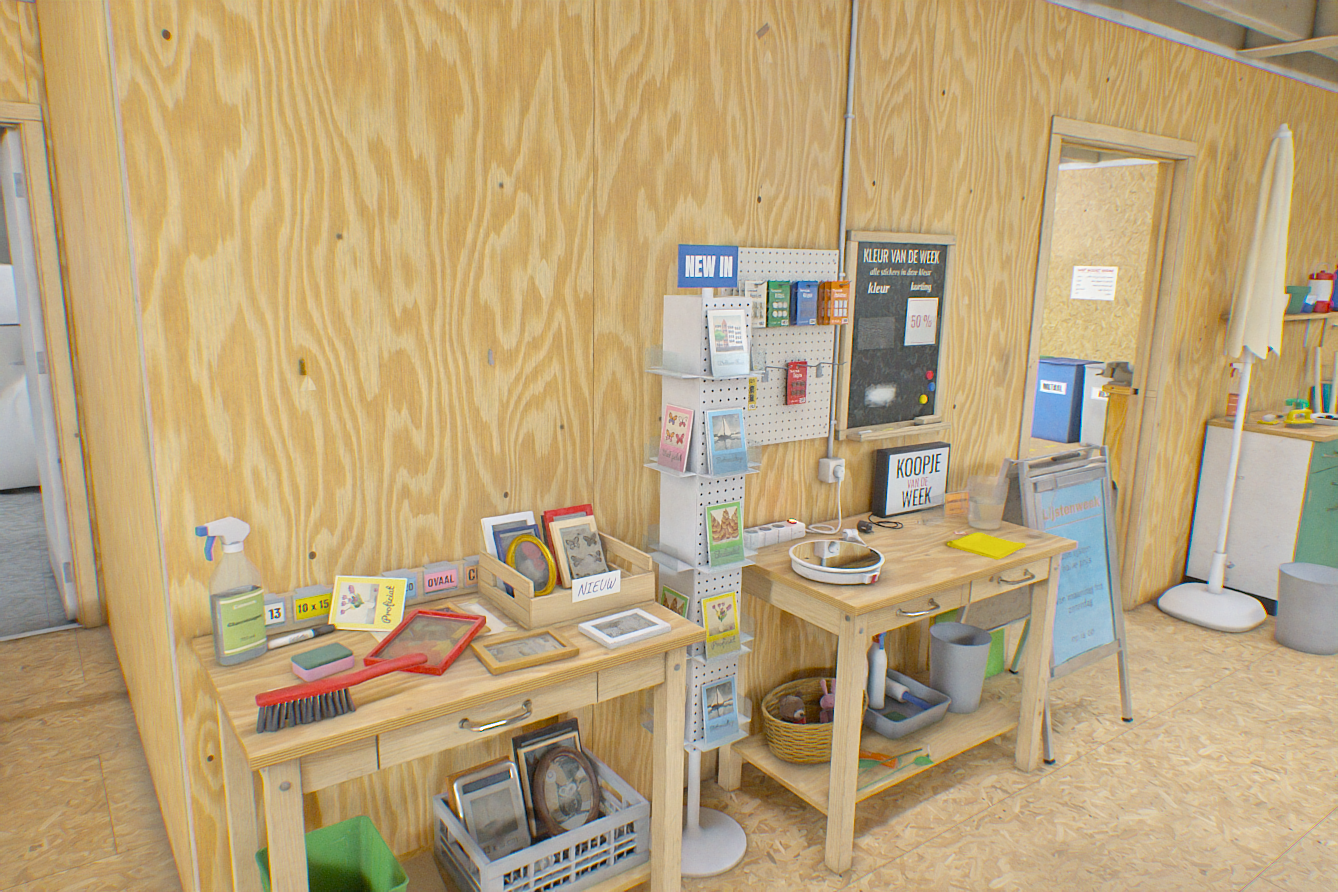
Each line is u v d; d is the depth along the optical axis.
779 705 2.741
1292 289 4.288
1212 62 3.766
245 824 1.871
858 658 2.240
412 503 2.054
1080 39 3.206
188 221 1.694
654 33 2.200
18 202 3.491
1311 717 3.233
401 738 1.577
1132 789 2.766
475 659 1.747
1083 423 7.956
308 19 1.751
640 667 1.869
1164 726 3.150
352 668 1.699
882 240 2.767
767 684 2.857
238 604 1.687
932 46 2.774
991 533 2.767
